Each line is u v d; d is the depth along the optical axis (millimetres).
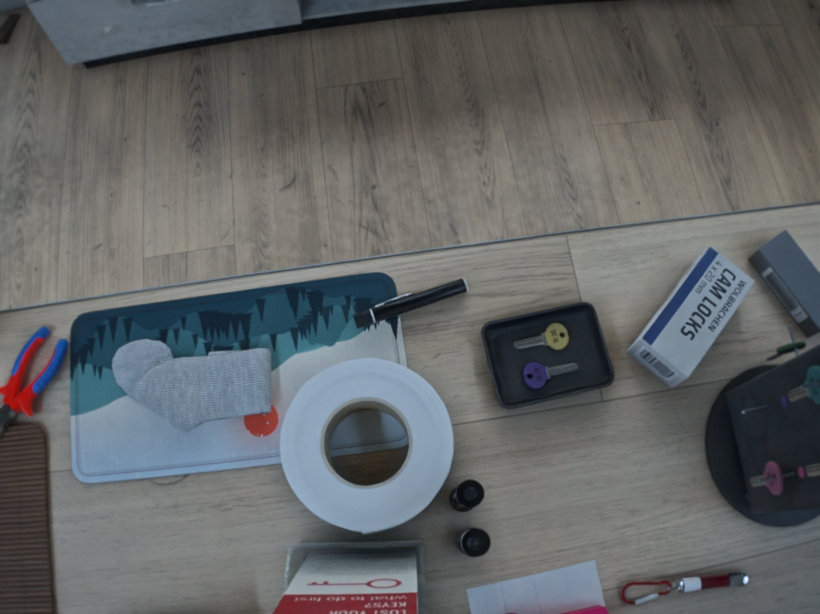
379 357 703
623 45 1940
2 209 1792
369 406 666
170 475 667
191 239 1753
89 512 654
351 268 735
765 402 579
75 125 1874
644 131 1844
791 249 706
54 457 672
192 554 642
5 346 711
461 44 1940
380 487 610
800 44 1952
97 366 701
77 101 1902
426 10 1952
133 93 1904
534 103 1873
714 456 660
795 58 1934
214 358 694
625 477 662
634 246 740
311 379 641
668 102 1875
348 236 1750
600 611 603
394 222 1761
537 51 1931
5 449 670
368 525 600
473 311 719
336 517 602
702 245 740
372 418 683
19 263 1739
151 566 638
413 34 1953
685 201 1775
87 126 1872
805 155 1822
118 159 1834
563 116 1859
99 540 645
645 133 1842
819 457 498
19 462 665
